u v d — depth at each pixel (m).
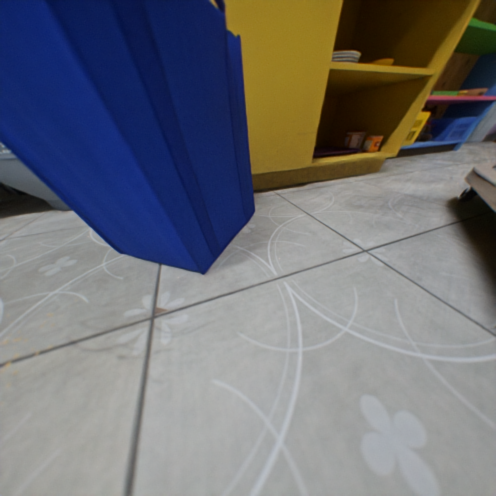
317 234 0.421
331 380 0.181
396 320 0.232
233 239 0.416
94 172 0.191
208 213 0.296
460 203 0.542
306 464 0.137
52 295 0.290
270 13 0.365
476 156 1.174
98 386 0.184
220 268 0.332
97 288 0.300
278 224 0.471
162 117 0.172
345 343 0.211
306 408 0.164
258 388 0.177
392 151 0.821
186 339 0.221
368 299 0.261
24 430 0.158
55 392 0.181
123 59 0.132
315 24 0.401
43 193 0.534
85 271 0.338
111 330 0.237
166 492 0.128
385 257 0.341
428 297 0.261
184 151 0.211
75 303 0.275
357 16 0.781
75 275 0.329
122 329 0.236
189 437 0.151
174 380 0.186
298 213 0.524
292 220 0.487
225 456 0.141
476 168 0.429
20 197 0.766
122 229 0.278
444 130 1.248
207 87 0.218
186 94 0.192
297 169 0.730
